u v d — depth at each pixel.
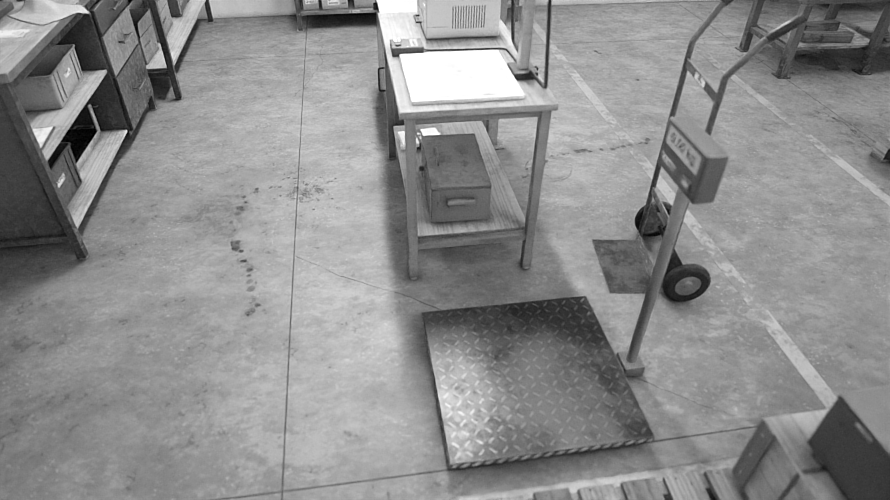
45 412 2.152
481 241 2.656
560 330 2.396
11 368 2.304
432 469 2.006
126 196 3.217
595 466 2.021
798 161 3.595
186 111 3.993
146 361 2.344
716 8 2.263
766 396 2.251
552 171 3.464
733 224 3.092
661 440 2.100
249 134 3.758
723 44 5.085
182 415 2.154
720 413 2.190
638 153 3.636
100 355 2.363
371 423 2.142
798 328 2.525
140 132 3.765
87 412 2.156
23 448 2.037
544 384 2.186
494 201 2.839
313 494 1.931
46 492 1.916
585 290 2.693
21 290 2.643
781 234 3.031
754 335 2.492
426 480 1.975
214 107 4.042
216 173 3.404
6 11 2.733
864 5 6.039
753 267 2.829
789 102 4.228
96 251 2.858
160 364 2.333
